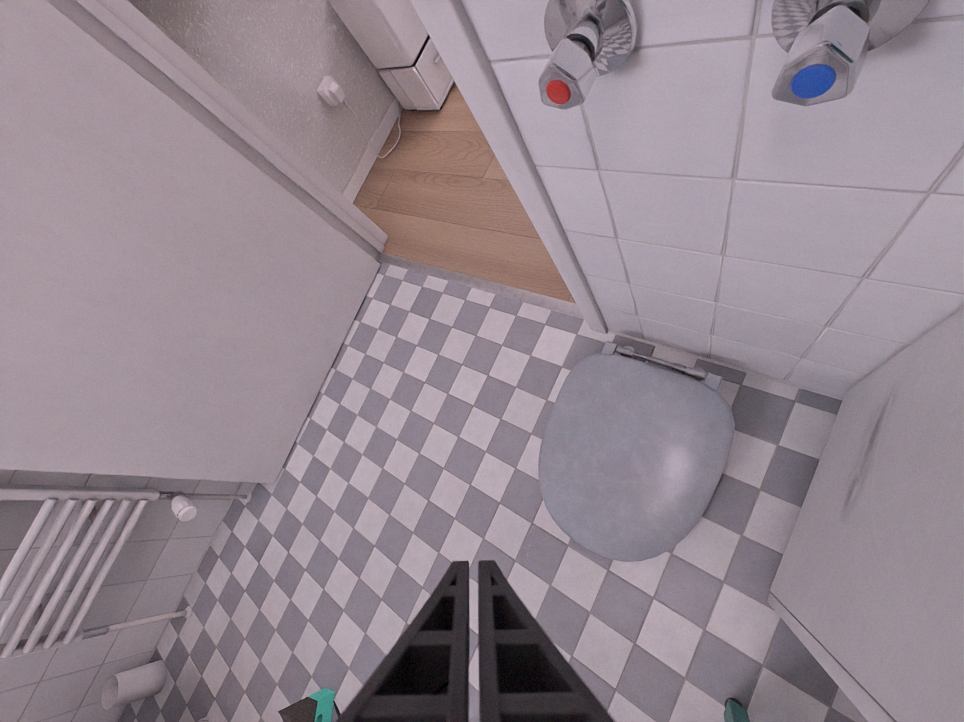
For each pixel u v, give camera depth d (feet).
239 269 3.700
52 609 3.546
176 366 3.519
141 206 3.017
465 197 4.734
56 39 2.467
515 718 0.185
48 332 2.815
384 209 5.346
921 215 1.188
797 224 1.431
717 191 1.453
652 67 1.133
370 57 5.009
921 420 1.371
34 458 2.950
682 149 1.350
